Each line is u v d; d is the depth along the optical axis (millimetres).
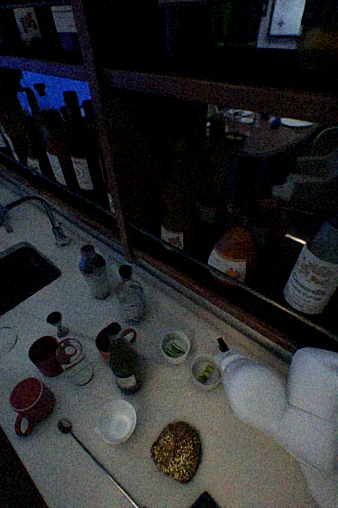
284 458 618
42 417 683
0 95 842
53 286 1027
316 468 312
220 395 721
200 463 617
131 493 584
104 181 768
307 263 403
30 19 524
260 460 617
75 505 573
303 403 328
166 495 579
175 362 775
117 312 929
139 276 1048
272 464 611
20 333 883
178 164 496
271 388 332
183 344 827
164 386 744
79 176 725
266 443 640
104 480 601
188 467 587
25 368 796
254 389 334
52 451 645
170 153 487
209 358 765
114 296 981
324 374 329
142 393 733
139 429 671
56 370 759
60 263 1118
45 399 668
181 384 746
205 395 723
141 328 880
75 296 988
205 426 670
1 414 708
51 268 1199
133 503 568
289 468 604
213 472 604
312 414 320
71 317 921
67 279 1051
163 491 584
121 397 727
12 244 1221
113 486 593
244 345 811
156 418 687
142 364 792
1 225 1321
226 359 483
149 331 870
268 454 624
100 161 730
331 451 305
